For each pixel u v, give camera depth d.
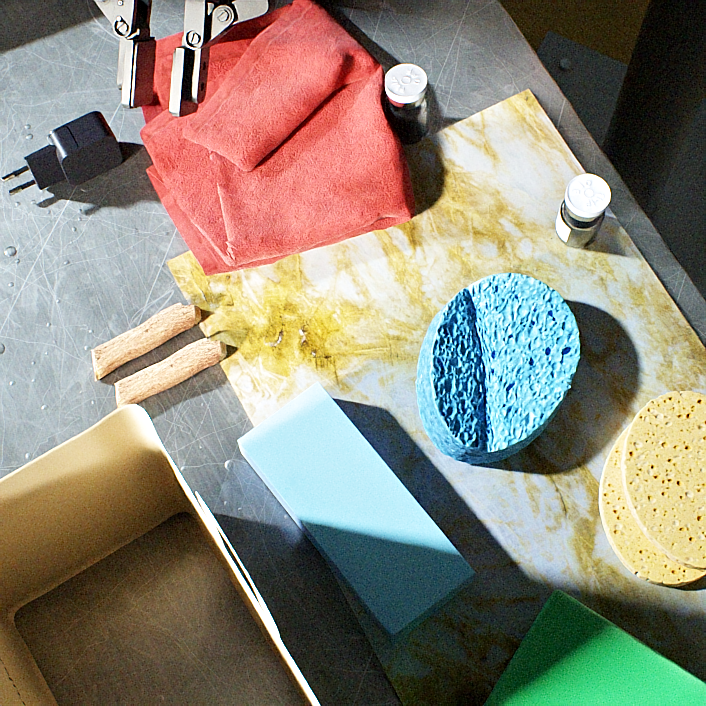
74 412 0.824
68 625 0.776
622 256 0.861
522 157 0.887
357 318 0.844
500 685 0.721
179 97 0.763
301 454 0.784
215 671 0.766
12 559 0.705
